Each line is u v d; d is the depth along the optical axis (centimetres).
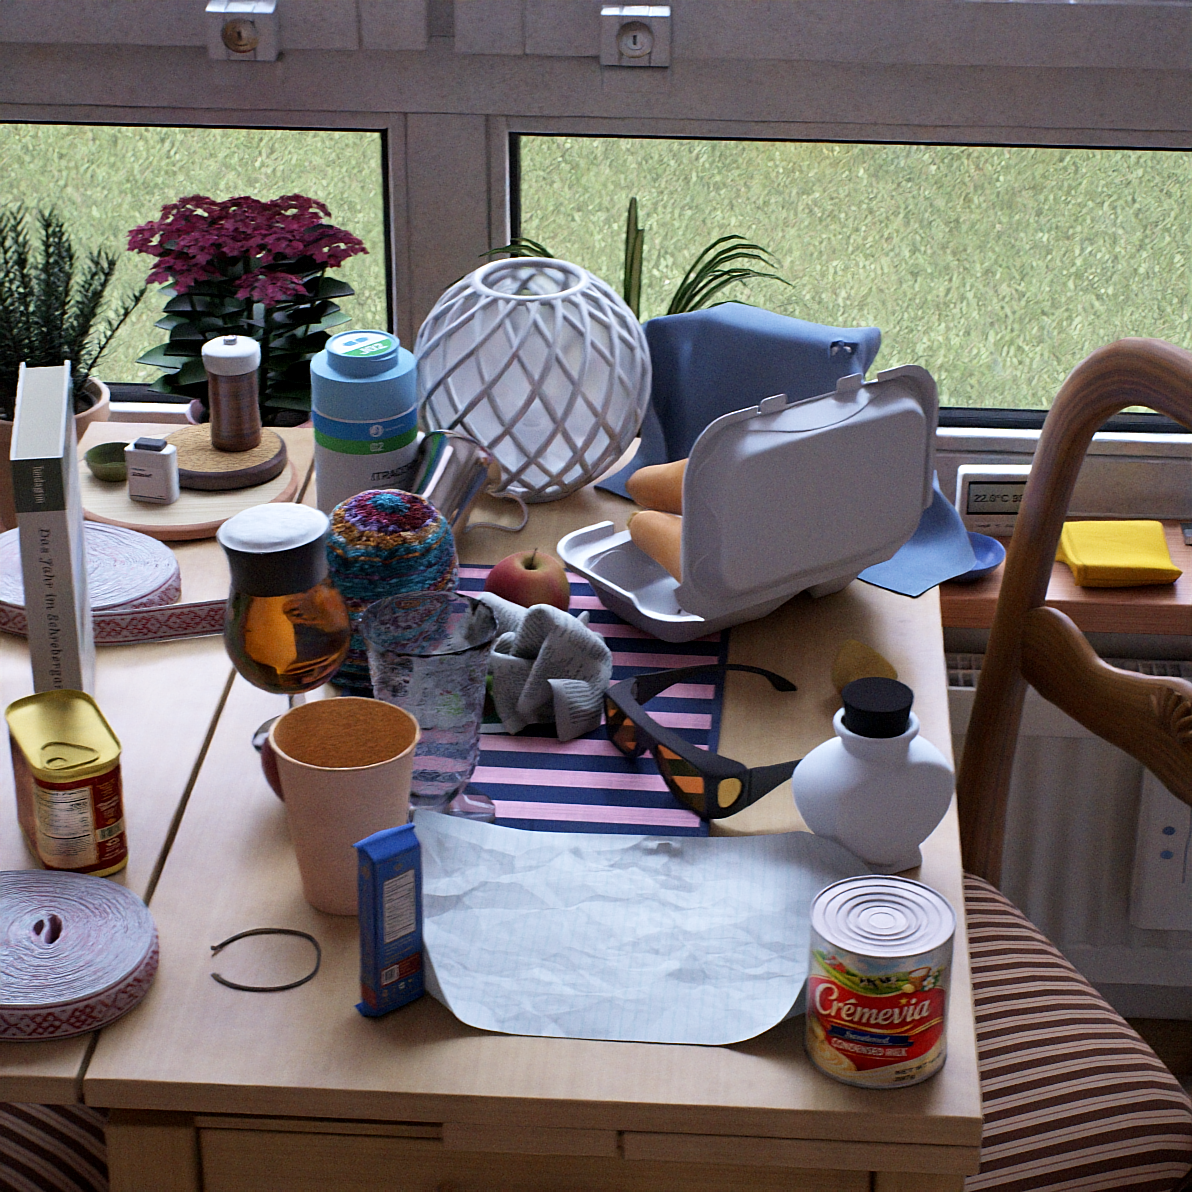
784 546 197.2
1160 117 250.2
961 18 245.4
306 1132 162.0
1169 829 253.0
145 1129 161.1
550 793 185.0
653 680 192.6
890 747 172.3
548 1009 164.1
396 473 216.8
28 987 161.8
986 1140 193.6
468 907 173.6
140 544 212.8
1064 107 250.4
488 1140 158.5
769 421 194.6
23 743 175.4
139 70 254.8
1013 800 258.2
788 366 222.3
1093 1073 199.8
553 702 193.2
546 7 247.5
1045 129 252.0
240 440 226.2
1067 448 217.9
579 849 179.0
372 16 248.5
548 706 192.6
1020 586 222.1
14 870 172.6
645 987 166.1
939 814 176.4
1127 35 245.0
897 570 214.3
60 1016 160.7
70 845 174.4
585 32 248.3
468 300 219.2
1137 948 263.8
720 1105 156.2
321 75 253.8
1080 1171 193.2
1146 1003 278.4
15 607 204.1
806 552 198.8
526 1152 158.7
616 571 209.0
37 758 173.8
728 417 191.5
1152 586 254.9
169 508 221.0
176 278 251.5
